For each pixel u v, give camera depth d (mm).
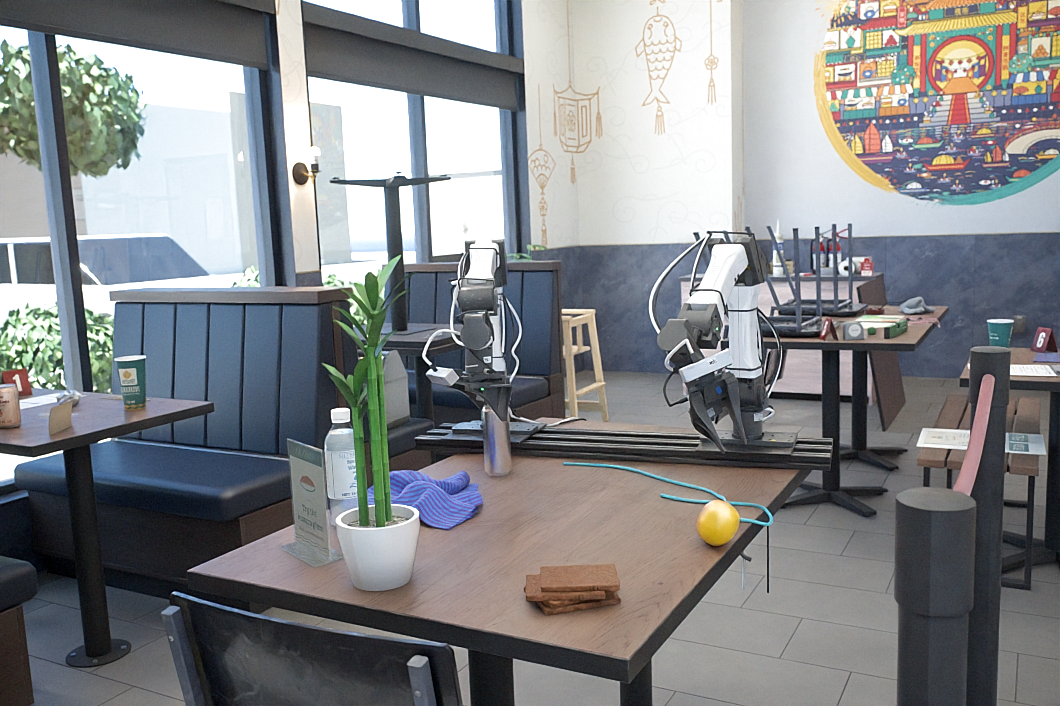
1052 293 6618
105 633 2926
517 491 1865
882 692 2525
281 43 4780
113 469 3399
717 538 1489
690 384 1712
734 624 2977
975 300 6859
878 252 7129
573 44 7700
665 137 7443
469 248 2093
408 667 989
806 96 7225
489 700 1574
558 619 1261
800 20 7167
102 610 2913
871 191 7101
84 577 2876
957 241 6859
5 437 2573
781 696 2525
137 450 3685
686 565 1436
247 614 1105
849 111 7093
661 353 7711
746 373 1976
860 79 7024
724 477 1905
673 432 2182
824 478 4169
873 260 7154
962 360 6958
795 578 3329
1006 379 1803
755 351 1993
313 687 1087
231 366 3601
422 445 2231
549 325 5011
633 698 2170
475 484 1918
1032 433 3427
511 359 5123
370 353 1350
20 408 3008
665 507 1725
